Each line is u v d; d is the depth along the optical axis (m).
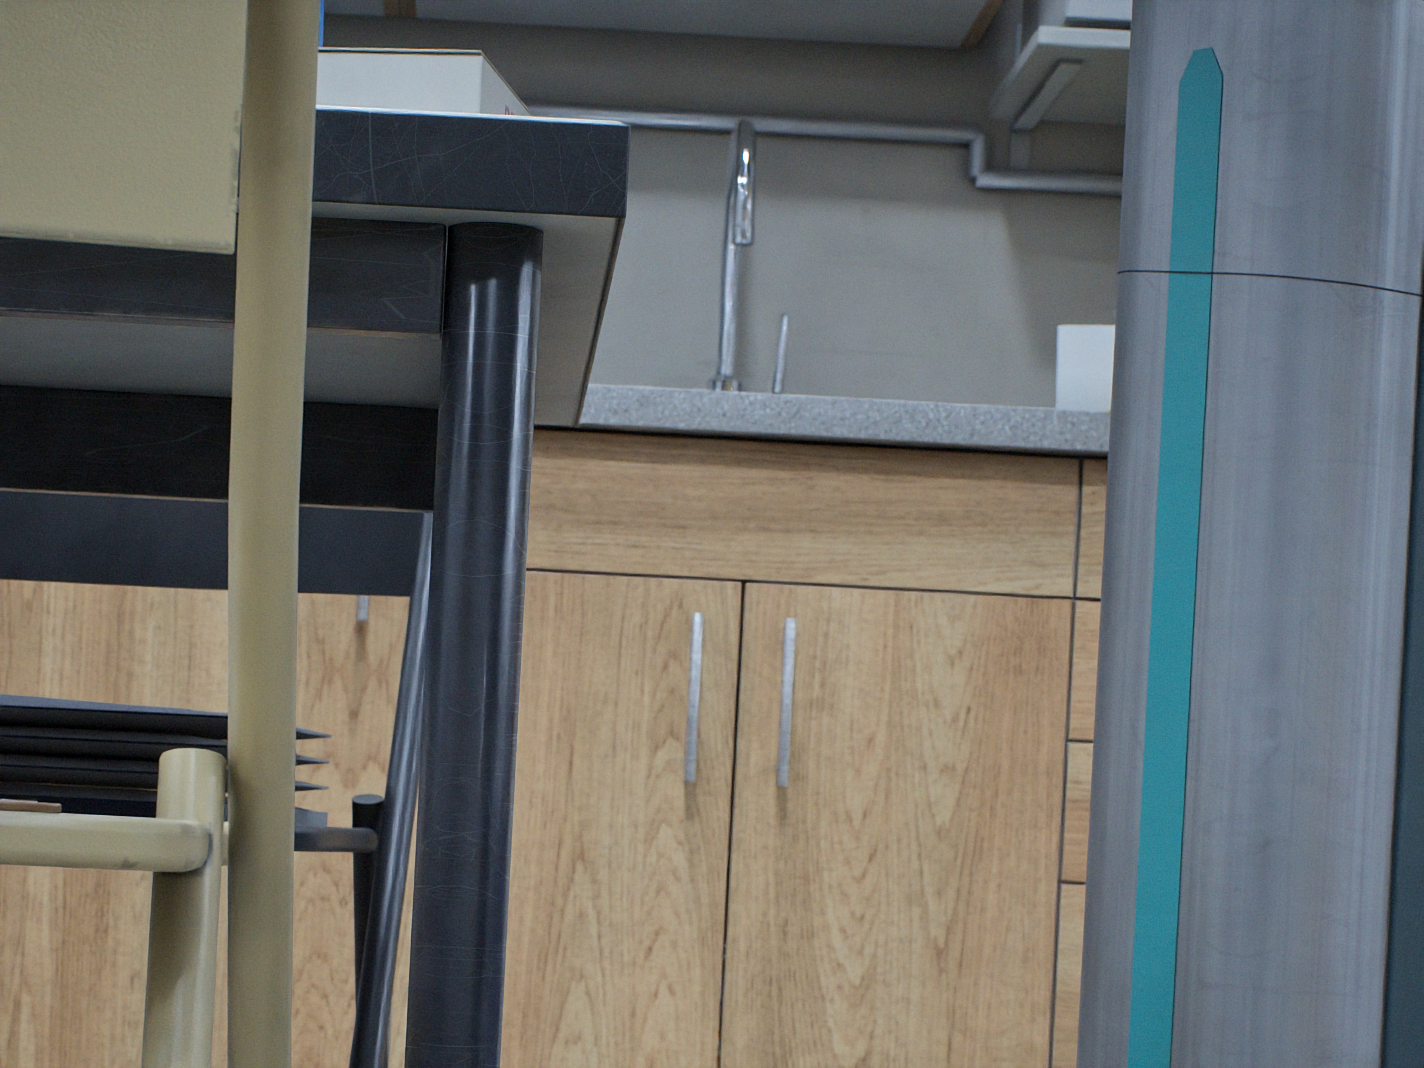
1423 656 1.203
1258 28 1.196
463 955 1.498
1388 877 1.200
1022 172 4.329
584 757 3.756
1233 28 1.204
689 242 4.346
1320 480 1.185
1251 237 1.195
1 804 1.176
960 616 3.759
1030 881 3.761
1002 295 4.351
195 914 1.185
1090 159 4.351
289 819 1.220
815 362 4.349
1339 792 1.187
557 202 1.465
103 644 3.750
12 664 3.749
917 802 3.760
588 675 3.755
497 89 1.733
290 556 1.166
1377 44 1.186
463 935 1.498
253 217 1.116
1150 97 1.235
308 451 2.165
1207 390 1.207
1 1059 3.751
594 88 4.344
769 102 4.347
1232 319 1.199
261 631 1.175
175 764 1.201
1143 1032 1.219
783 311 4.348
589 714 3.756
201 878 1.189
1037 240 4.351
